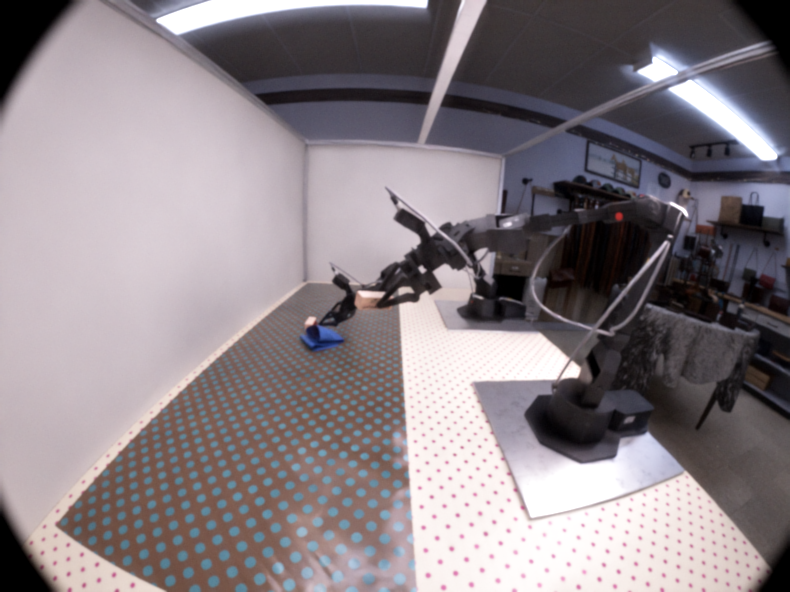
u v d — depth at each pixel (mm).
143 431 357
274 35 1465
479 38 1523
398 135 2469
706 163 2280
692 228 2700
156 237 431
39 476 150
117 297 344
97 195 273
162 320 468
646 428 433
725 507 709
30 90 102
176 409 434
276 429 443
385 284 516
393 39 1640
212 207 615
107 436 297
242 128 676
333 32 1522
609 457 381
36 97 115
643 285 352
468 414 531
